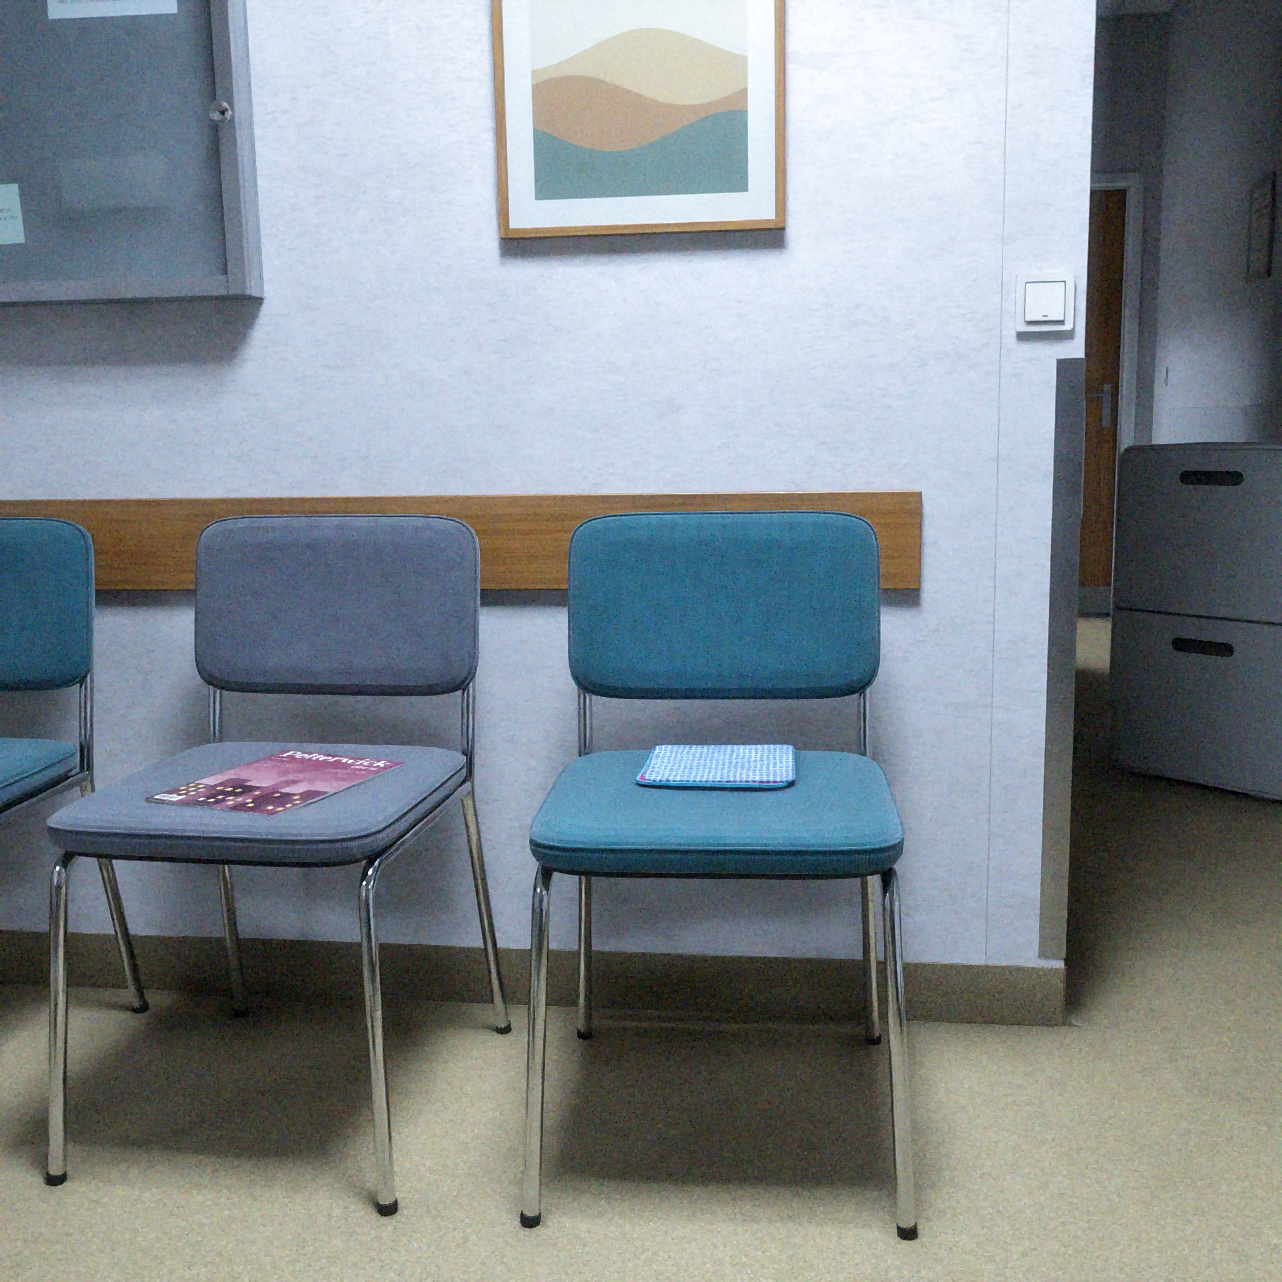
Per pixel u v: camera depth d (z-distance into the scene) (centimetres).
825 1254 157.6
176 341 216.3
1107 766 373.9
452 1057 208.4
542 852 158.3
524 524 212.0
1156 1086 195.6
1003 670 207.4
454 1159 179.4
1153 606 354.1
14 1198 172.1
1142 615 356.8
